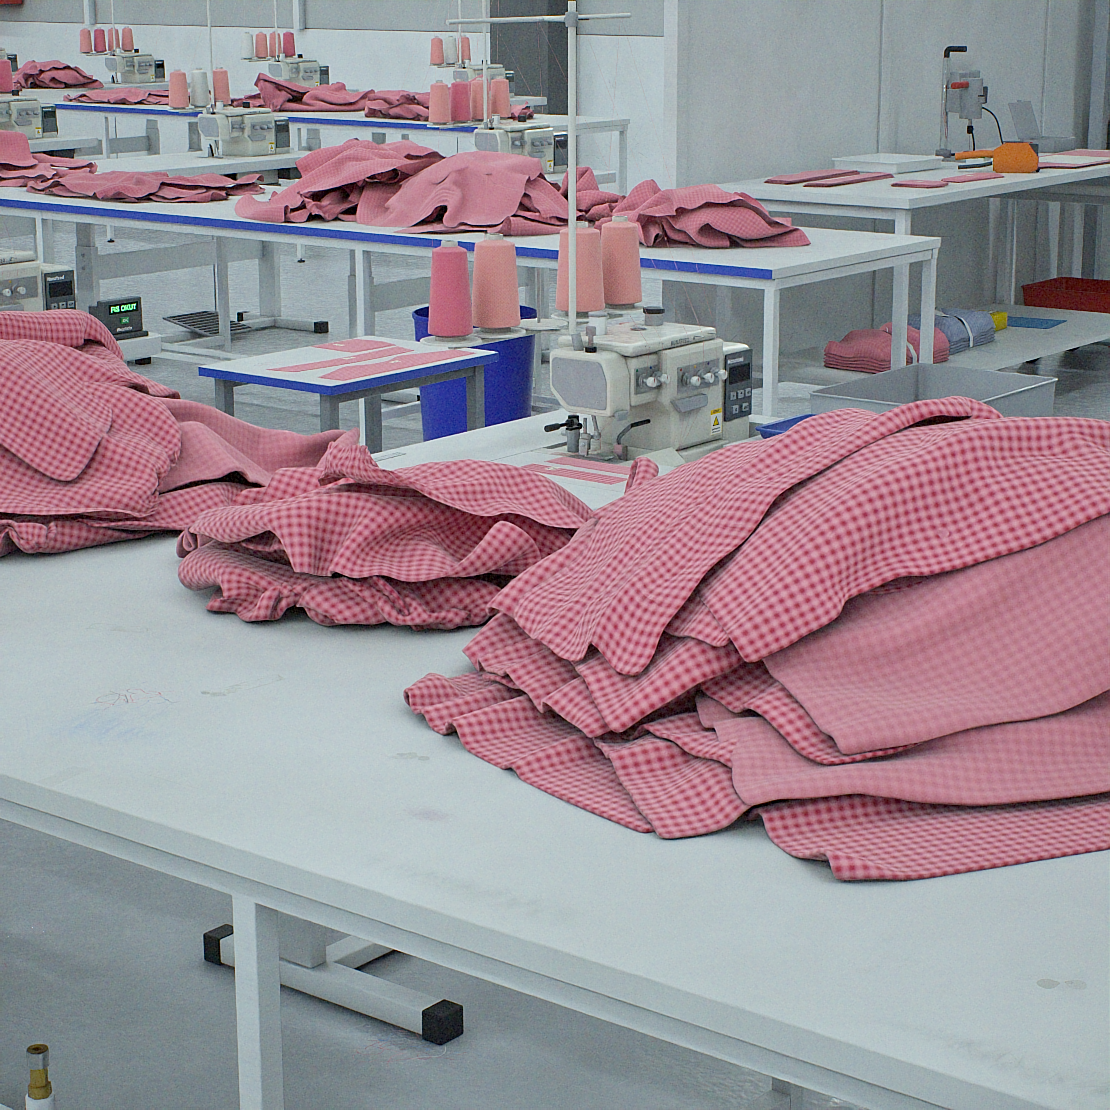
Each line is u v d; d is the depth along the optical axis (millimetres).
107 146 13431
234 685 2621
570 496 3009
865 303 8718
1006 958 1902
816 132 8291
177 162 9726
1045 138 9066
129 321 5259
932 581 2374
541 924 1971
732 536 2432
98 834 2292
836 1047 1766
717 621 2353
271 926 2191
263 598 2846
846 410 2625
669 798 2214
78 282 9645
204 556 2962
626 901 2018
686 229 6799
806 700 2276
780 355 8124
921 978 1865
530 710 2472
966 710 2264
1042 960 1898
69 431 3280
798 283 6485
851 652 2338
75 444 3281
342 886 2069
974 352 8163
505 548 2810
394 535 2841
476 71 13784
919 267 8985
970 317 8282
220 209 7925
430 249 7131
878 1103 1770
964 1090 1702
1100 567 2356
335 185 7580
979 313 8336
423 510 2854
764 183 7775
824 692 2293
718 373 4083
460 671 2668
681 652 2356
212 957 3848
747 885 2052
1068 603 2350
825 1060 1775
